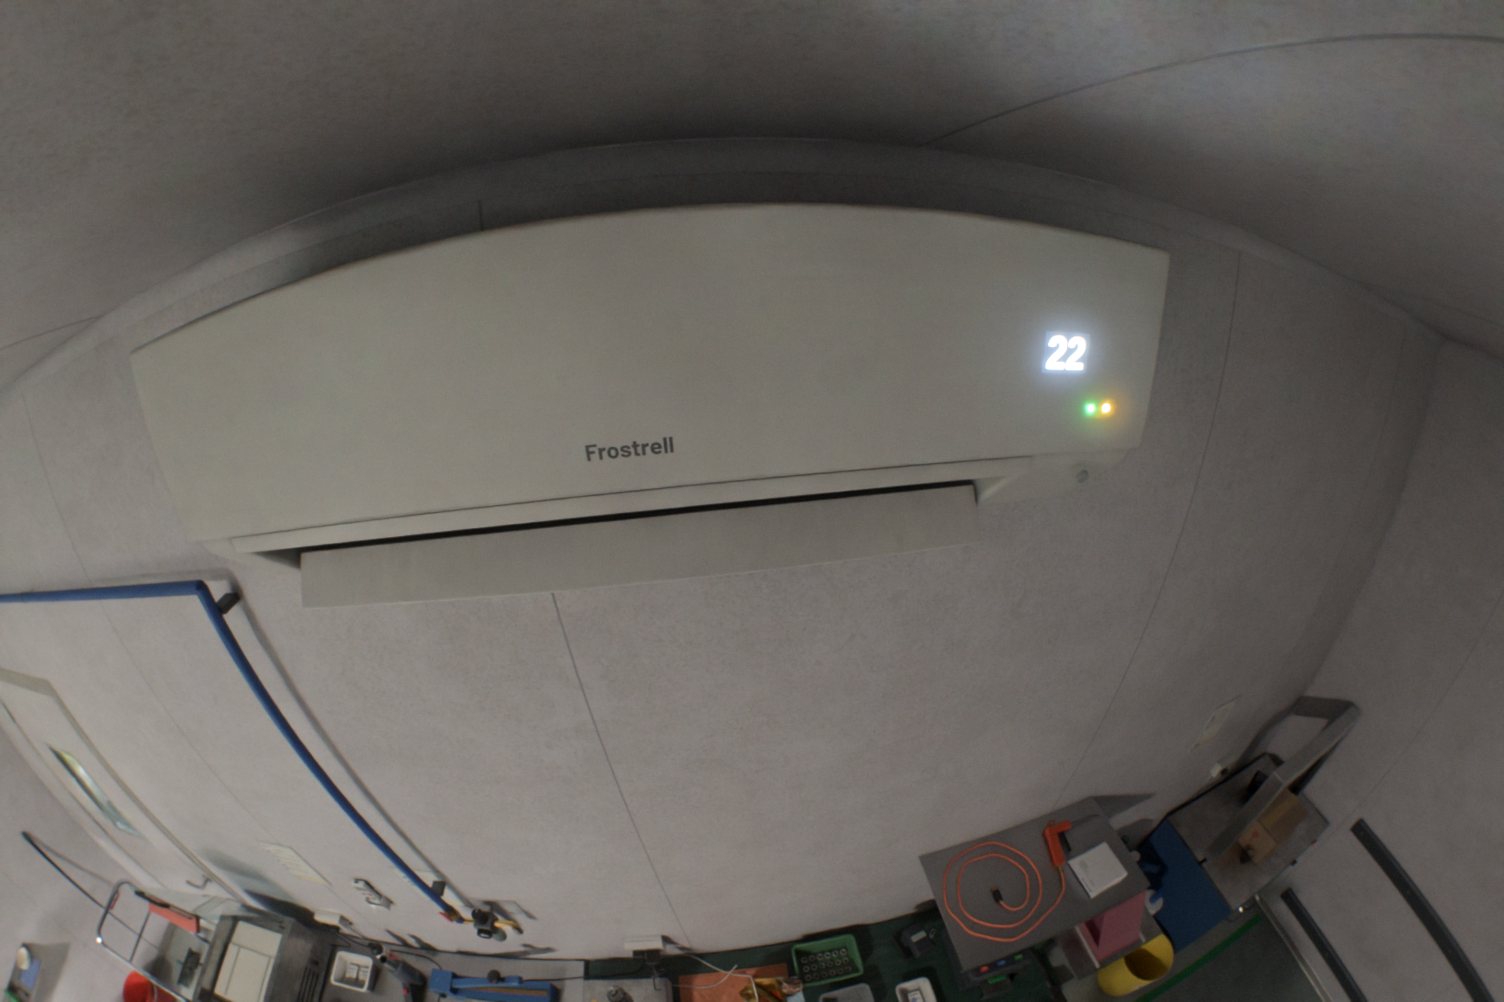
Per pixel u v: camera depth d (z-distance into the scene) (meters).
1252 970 1.261
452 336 0.308
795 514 0.521
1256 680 1.315
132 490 0.461
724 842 1.031
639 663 0.758
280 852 0.904
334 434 0.316
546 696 0.761
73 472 0.402
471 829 0.904
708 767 0.895
